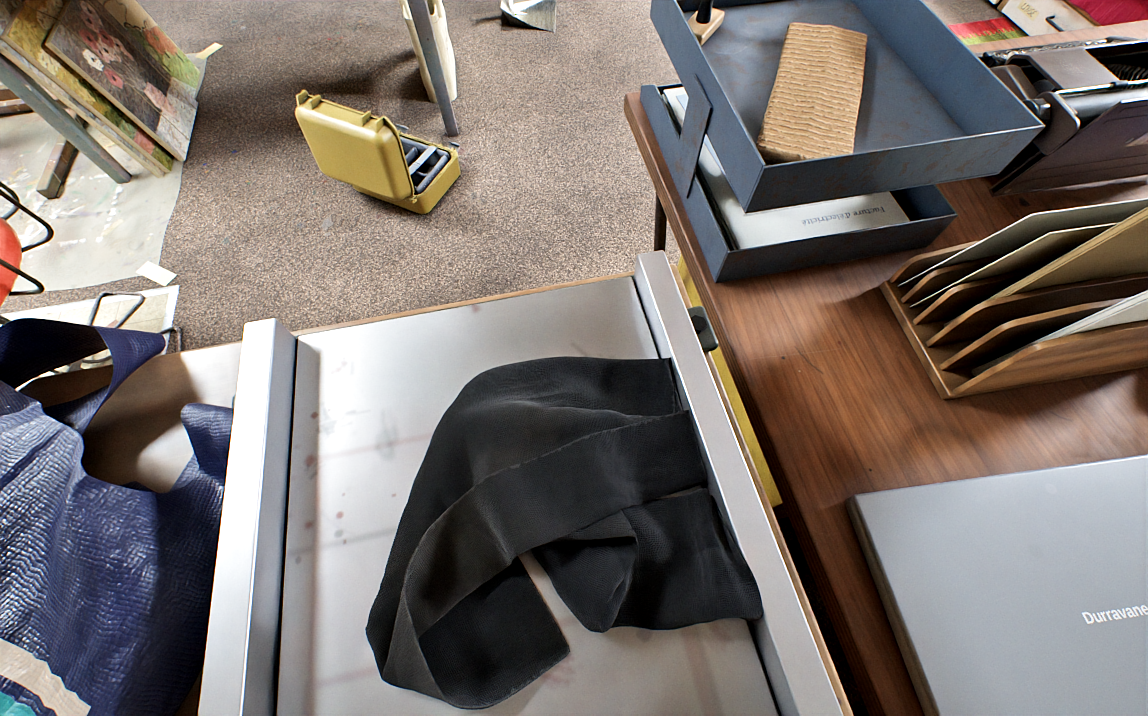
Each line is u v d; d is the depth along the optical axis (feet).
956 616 1.168
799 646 0.762
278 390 1.003
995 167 1.454
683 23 1.592
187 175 5.403
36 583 0.883
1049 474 1.328
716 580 0.803
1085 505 1.290
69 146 5.488
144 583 0.842
